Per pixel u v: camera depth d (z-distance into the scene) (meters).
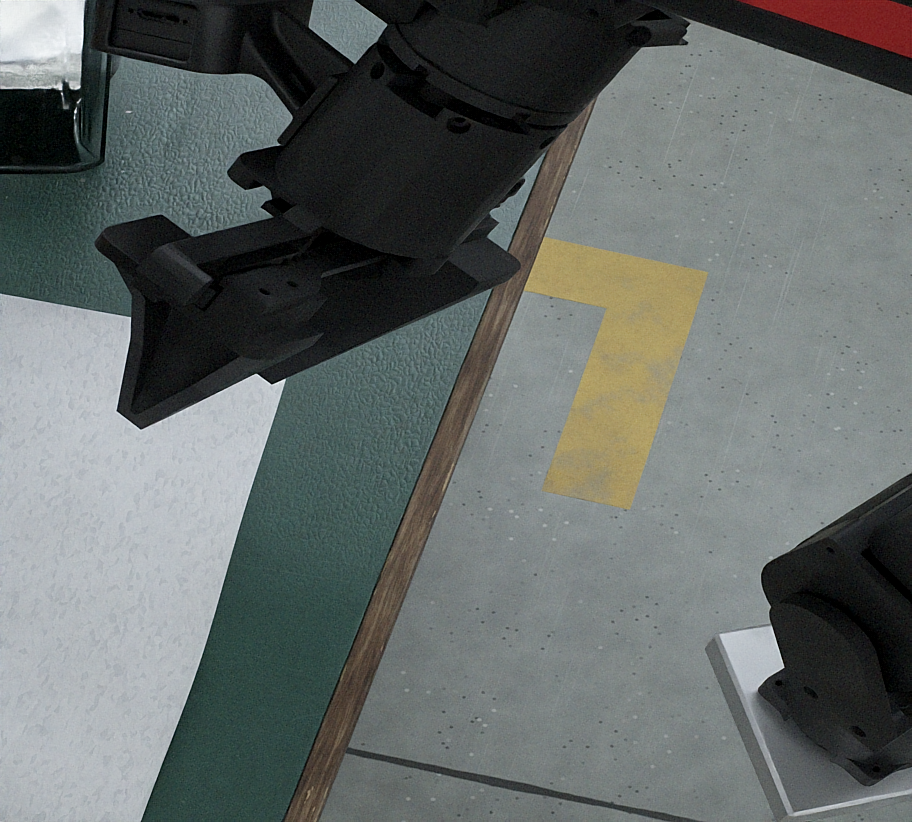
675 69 1.868
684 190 1.805
